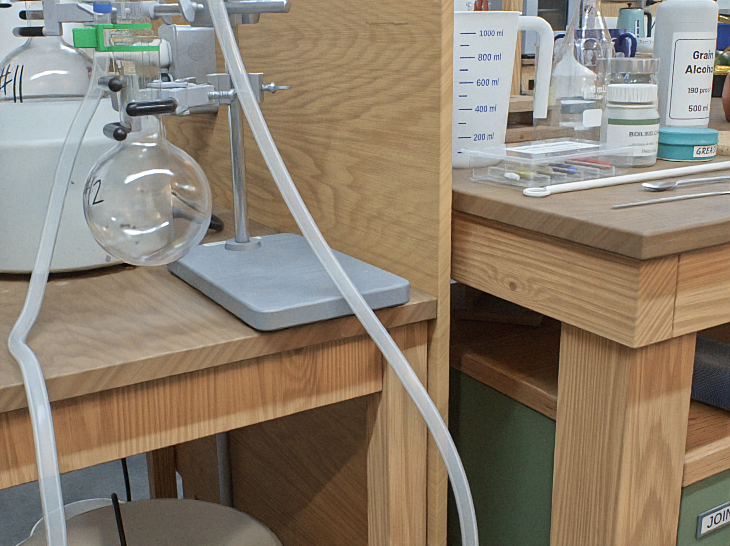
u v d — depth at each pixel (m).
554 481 0.671
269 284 0.639
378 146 0.711
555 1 3.679
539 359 0.875
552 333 0.951
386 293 0.628
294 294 0.613
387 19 0.671
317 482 0.925
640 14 4.227
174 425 0.594
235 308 0.614
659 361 0.599
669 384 0.611
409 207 0.685
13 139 0.689
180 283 0.716
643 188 0.672
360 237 0.761
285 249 0.744
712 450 0.681
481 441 0.900
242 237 0.748
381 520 0.722
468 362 0.892
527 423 0.829
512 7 1.144
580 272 0.589
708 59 0.959
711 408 0.756
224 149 1.010
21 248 0.711
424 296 0.671
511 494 0.869
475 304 1.017
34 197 0.700
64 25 1.014
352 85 0.733
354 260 0.704
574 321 0.602
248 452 1.099
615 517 0.618
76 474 2.016
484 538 0.923
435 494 0.718
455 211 0.704
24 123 0.698
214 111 1.006
